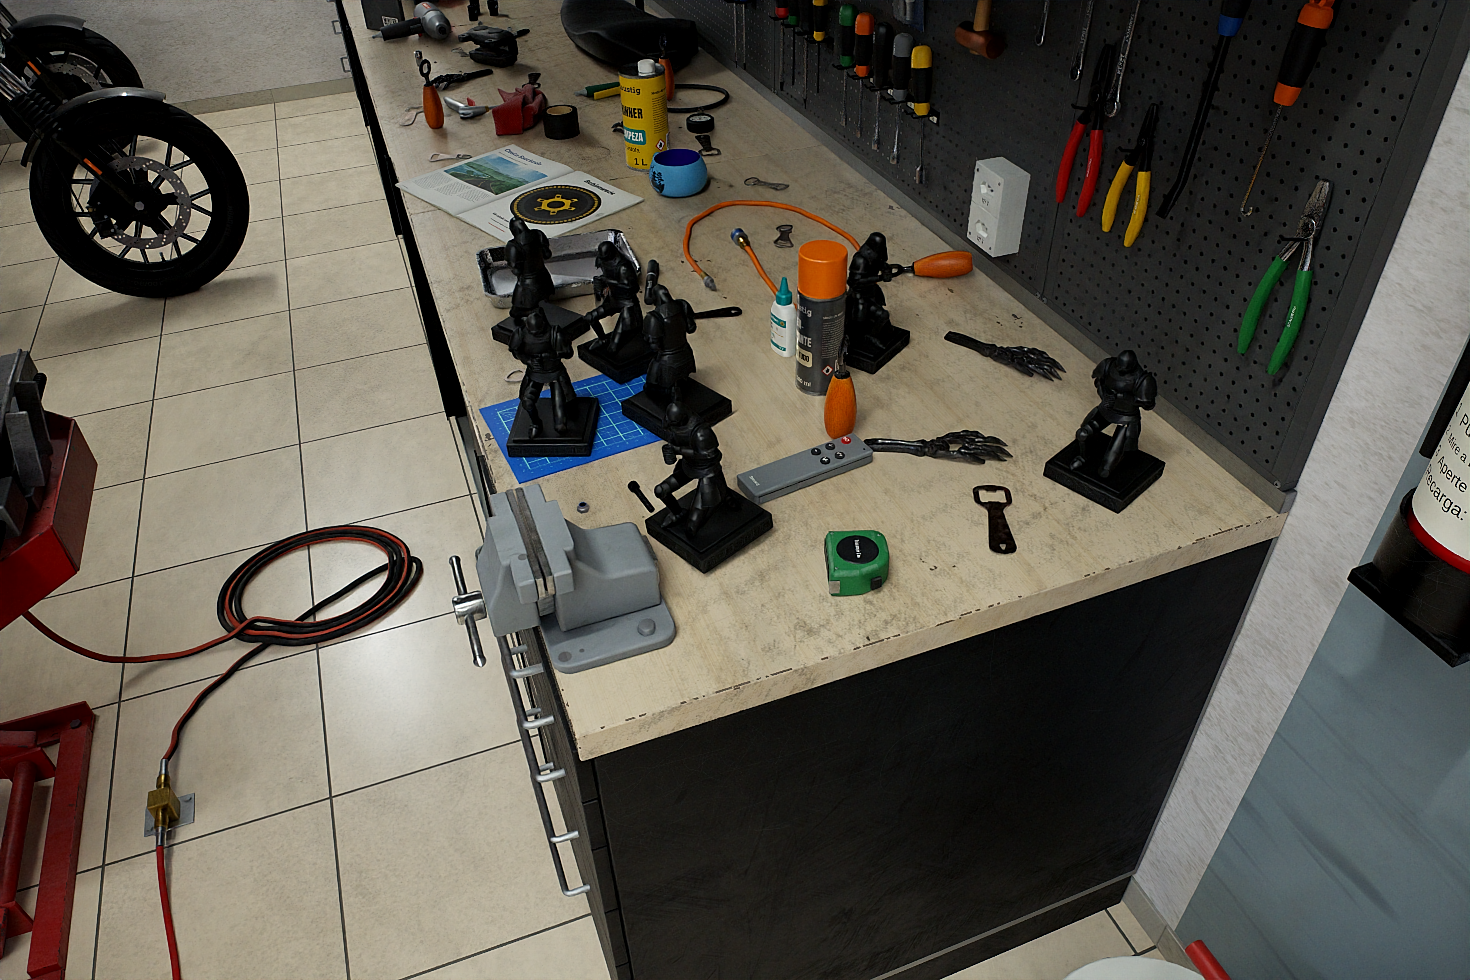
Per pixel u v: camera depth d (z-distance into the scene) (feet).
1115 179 4.166
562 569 3.146
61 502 4.607
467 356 4.906
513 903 5.798
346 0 10.391
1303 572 3.927
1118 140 4.202
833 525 3.901
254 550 8.179
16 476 4.553
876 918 4.680
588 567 3.311
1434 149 3.023
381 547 8.113
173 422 9.610
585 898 5.815
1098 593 3.749
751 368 4.769
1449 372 3.156
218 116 16.351
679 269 5.556
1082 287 4.666
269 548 8.133
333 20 15.123
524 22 9.524
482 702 6.937
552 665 3.396
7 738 6.259
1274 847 4.449
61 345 10.787
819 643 3.438
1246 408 3.901
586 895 5.368
